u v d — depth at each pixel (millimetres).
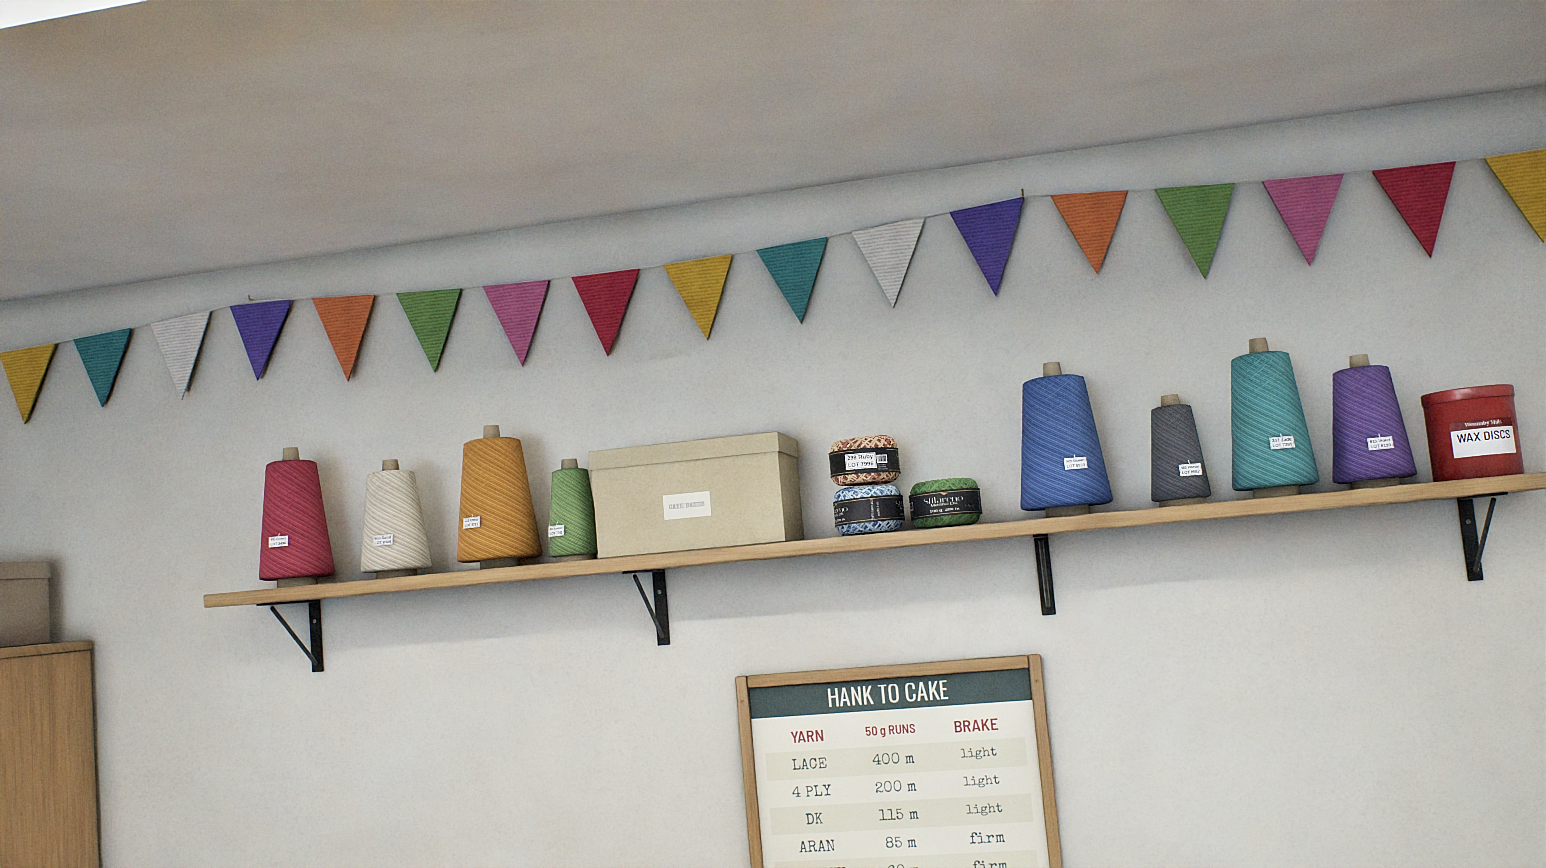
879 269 2283
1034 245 2250
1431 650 2079
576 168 2118
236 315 2510
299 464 2326
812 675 2246
